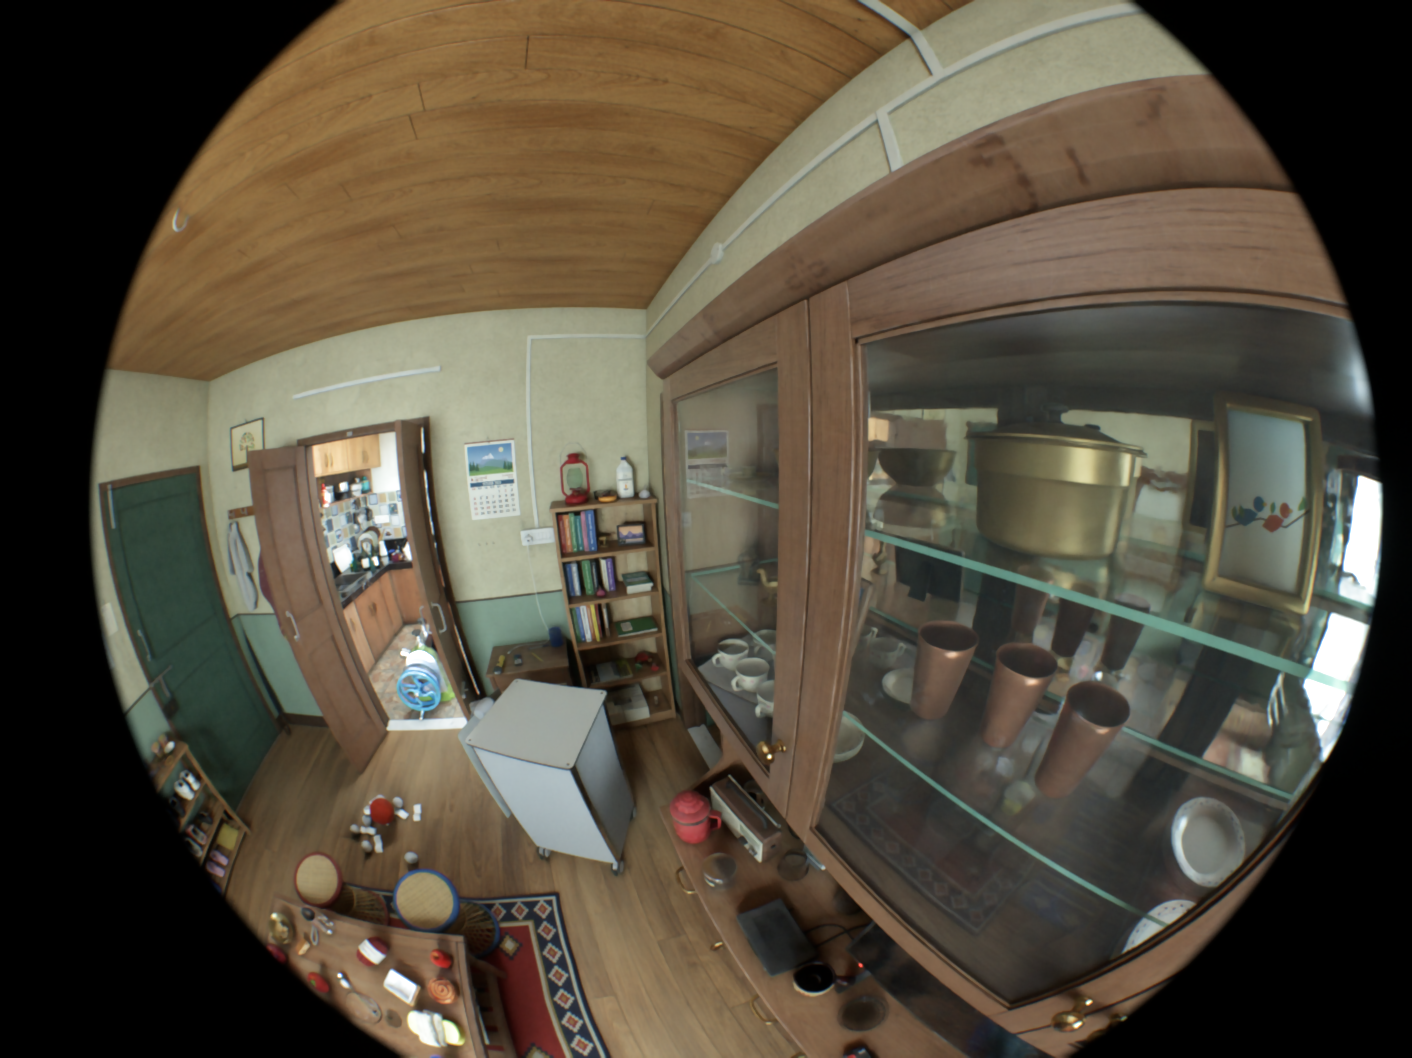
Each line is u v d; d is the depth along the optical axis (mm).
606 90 401
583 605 1845
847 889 270
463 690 1442
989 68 163
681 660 799
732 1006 415
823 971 324
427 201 568
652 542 2019
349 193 343
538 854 1020
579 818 962
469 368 1582
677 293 1434
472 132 393
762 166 731
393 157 331
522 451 1808
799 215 652
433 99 233
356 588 2094
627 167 708
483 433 1688
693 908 895
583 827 976
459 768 1436
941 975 109
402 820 901
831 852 307
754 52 327
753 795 849
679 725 2148
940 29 163
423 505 1491
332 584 1349
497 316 1592
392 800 989
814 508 311
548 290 1490
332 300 784
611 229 1046
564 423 1890
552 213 865
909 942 165
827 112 474
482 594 1801
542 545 1938
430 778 1273
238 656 685
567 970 475
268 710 817
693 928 791
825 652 311
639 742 1965
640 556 2206
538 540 1886
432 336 1434
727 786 841
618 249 1208
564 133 513
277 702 947
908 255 182
